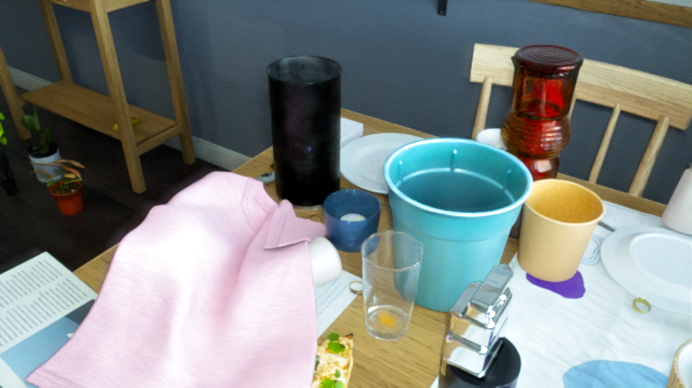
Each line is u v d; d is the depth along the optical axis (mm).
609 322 660
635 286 705
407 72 1659
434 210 573
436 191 727
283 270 659
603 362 611
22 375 579
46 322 638
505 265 526
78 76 2644
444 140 698
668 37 1251
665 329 656
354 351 624
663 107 1006
